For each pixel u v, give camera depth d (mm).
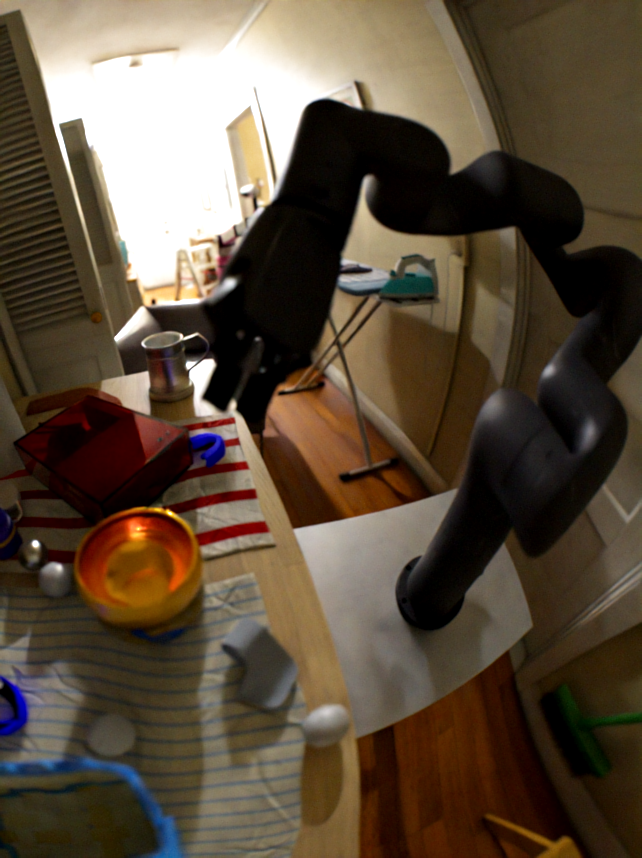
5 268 907
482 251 584
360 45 540
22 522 509
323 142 189
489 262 567
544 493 95
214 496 463
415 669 220
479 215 165
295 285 225
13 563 439
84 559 345
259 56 1356
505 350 583
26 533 486
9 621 359
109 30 1311
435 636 239
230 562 367
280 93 1418
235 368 252
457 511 227
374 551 393
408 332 1166
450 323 873
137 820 136
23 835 116
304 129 201
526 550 104
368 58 567
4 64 606
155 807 104
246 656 238
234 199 3139
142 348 1622
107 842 113
